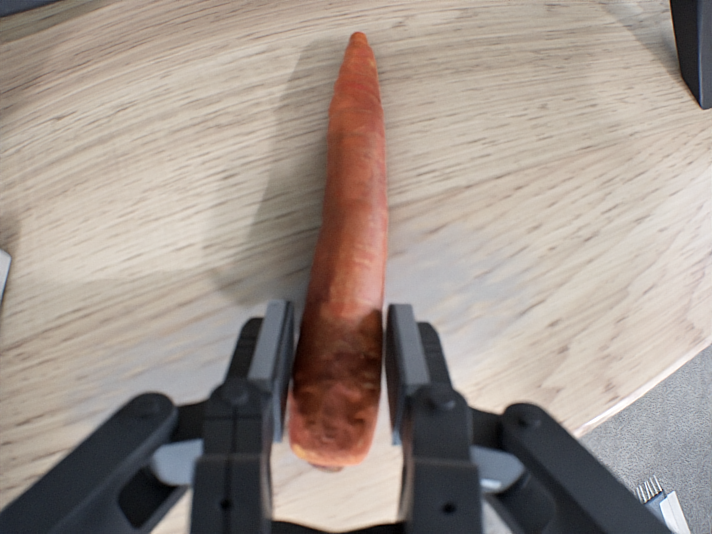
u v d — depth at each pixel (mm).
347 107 151
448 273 158
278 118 170
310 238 157
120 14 183
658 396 731
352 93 153
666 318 162
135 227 153
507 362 151
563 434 83
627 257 168
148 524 81
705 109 203
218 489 65
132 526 78
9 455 125
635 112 193
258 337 118
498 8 203
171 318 145
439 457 79
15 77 169
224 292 149
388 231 161
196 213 156
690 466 694
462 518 62
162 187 158
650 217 175
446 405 89
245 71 176
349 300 126
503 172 172
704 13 184
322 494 134
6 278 142
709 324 163
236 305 148
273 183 162
